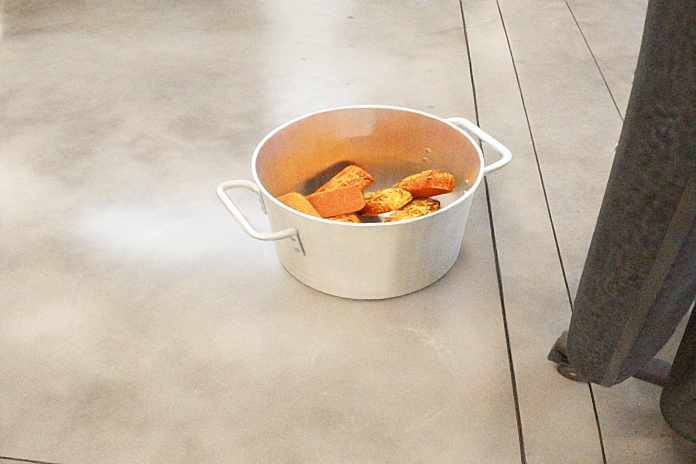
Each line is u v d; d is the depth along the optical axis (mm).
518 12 1829
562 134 1381
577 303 473
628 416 887
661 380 821
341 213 1090
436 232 901
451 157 1037
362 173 1130
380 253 903
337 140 1090
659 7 242
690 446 847
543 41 1695
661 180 303
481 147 1361
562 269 1101
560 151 1337
